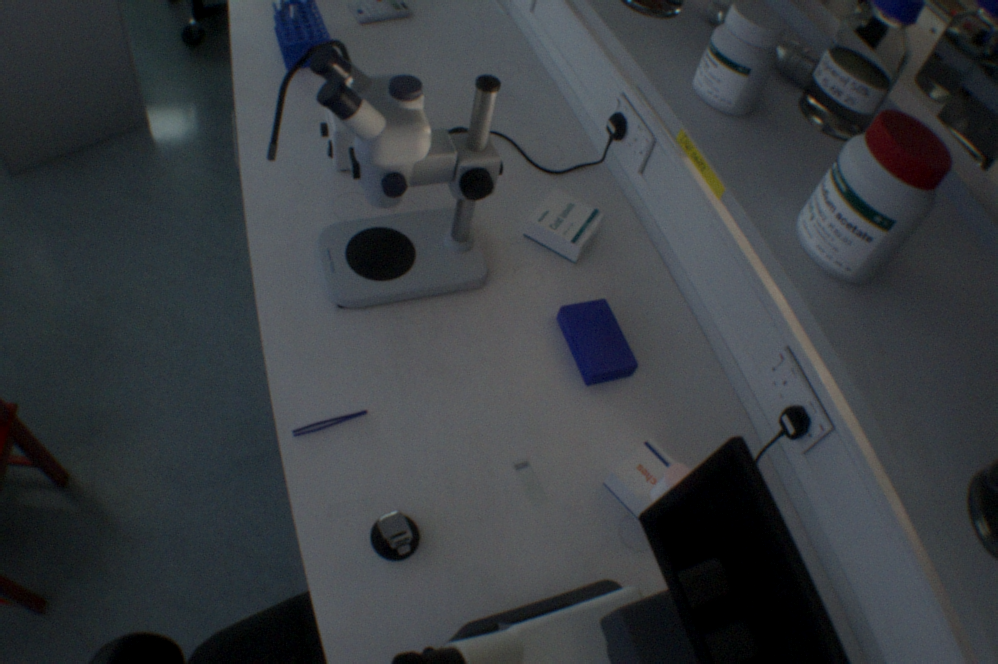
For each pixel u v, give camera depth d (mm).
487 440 989
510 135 1407
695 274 1175
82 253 2100
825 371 886
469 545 892
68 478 1660
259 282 1080
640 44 715
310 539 856
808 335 524
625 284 1216
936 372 506
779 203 591
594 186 1357
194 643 1494
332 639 786
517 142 1397
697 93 668
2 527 1531
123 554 1580
